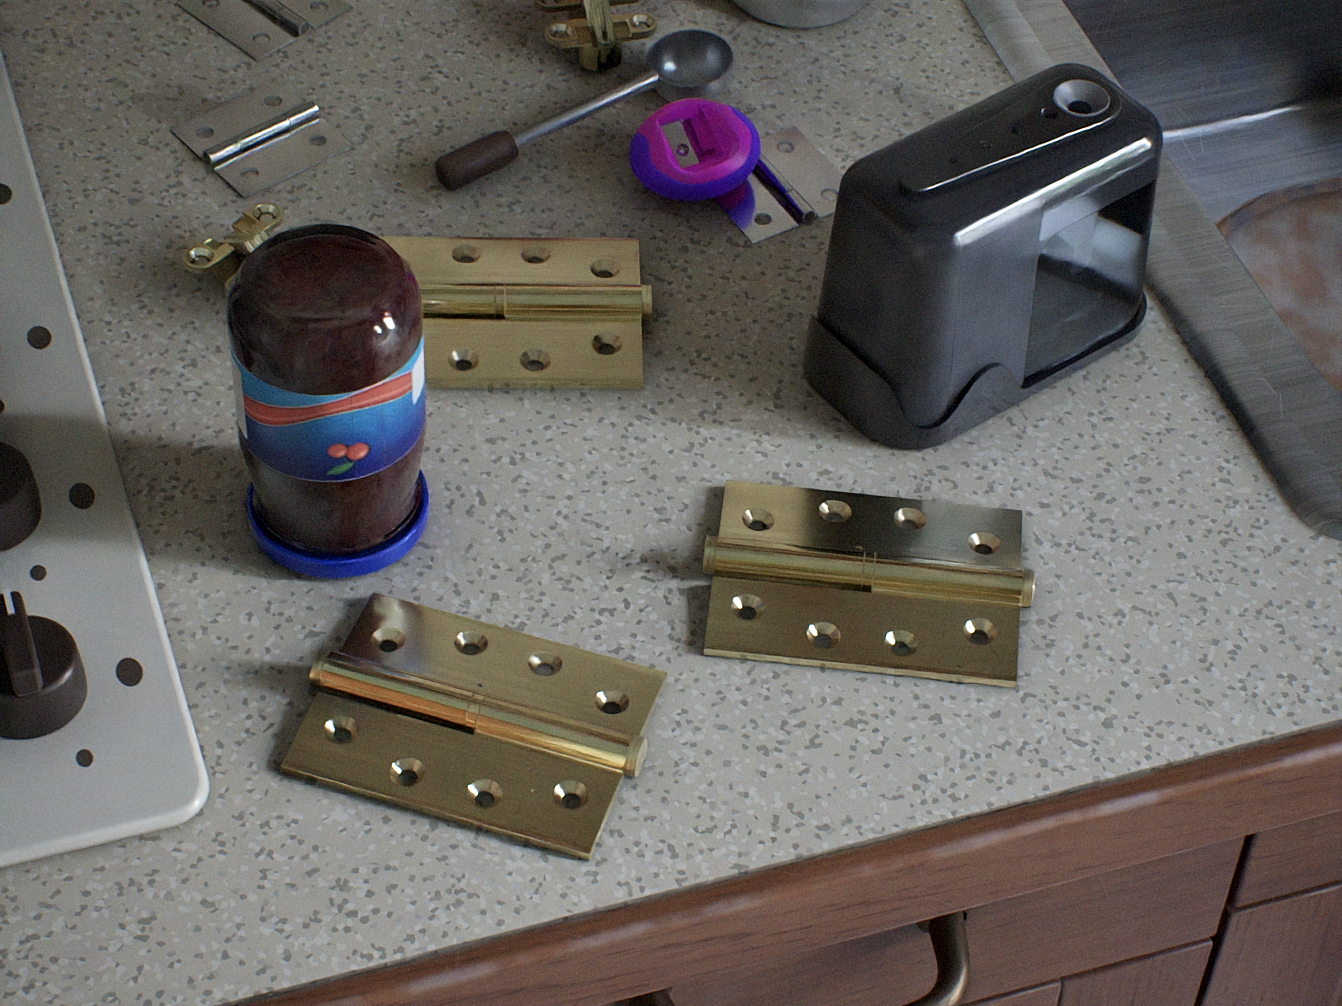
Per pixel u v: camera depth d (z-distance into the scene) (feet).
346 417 2.950
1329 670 3.100
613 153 3.641
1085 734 3.028
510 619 3.107
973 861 2.945
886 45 3.812
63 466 3.205
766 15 3.815
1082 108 3.276
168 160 3.601
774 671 3.071
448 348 3.367
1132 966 3.533
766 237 3.540
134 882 2.855
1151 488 3.276
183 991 2.771
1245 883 3.478
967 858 2.937
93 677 3.001
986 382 3.286
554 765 2.952
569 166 3.621
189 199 3.552
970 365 3.259
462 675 3.029
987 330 3.239
